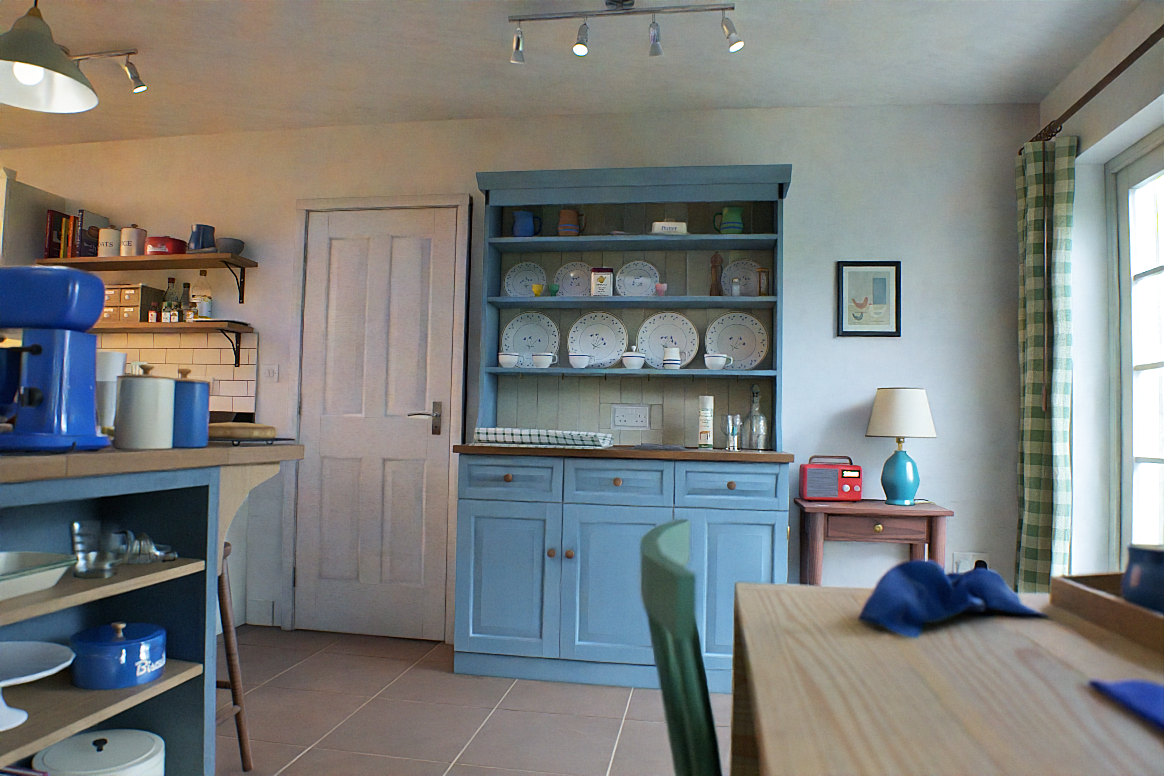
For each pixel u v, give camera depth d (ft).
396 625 11.425
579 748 7.688
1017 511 10.295
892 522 9.502
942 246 10.607
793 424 10.814
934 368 10.552
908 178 10.718
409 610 11.404
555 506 9.764
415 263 11.649
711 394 10.947
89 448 4.660
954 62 9.426
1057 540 9.064
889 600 3.120
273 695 8.873
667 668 2.654
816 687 2.395
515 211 10.952
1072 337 9.182
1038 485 9.363
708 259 11.044
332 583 11.611
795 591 3.821
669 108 11.203
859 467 10.196
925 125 10.713
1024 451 9.572
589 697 9.167
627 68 9.948
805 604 3.540
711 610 9.422
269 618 11.847
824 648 2.827
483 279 10.835
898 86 10.189
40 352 4.457
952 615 3.118
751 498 9.406
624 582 9.590
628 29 8.934
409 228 11.677
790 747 1.934
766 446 10.797
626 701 9.057
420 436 11.498
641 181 10.516
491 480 9.911
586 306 11.098
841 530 9.593
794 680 2.461
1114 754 1.863
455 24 8.888
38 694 4.902
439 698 8.997
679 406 11.009
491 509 9.890
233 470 6.175
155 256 11.697
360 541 11.574
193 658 5.779
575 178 10.613
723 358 10.403
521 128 11.626
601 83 10.419
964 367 10.490
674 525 3.498
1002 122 10.550
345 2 8.408
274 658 10.259
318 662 10.169
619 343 11.100
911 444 10.554
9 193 11.727
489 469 9.936
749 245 10.684
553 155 11.529
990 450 10.387
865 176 10.812
